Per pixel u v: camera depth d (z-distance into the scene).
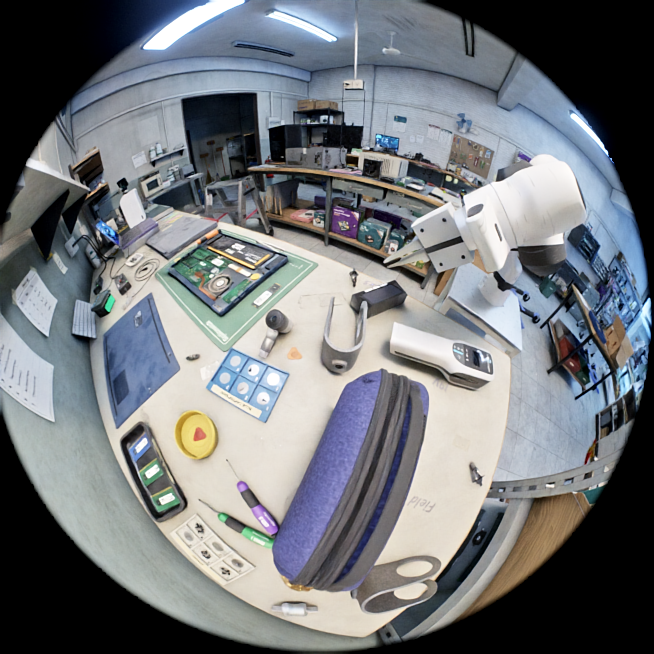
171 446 0.204
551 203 0.065
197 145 3.089
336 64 1.381
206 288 0.398
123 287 0.410
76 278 0.344
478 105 0.936
